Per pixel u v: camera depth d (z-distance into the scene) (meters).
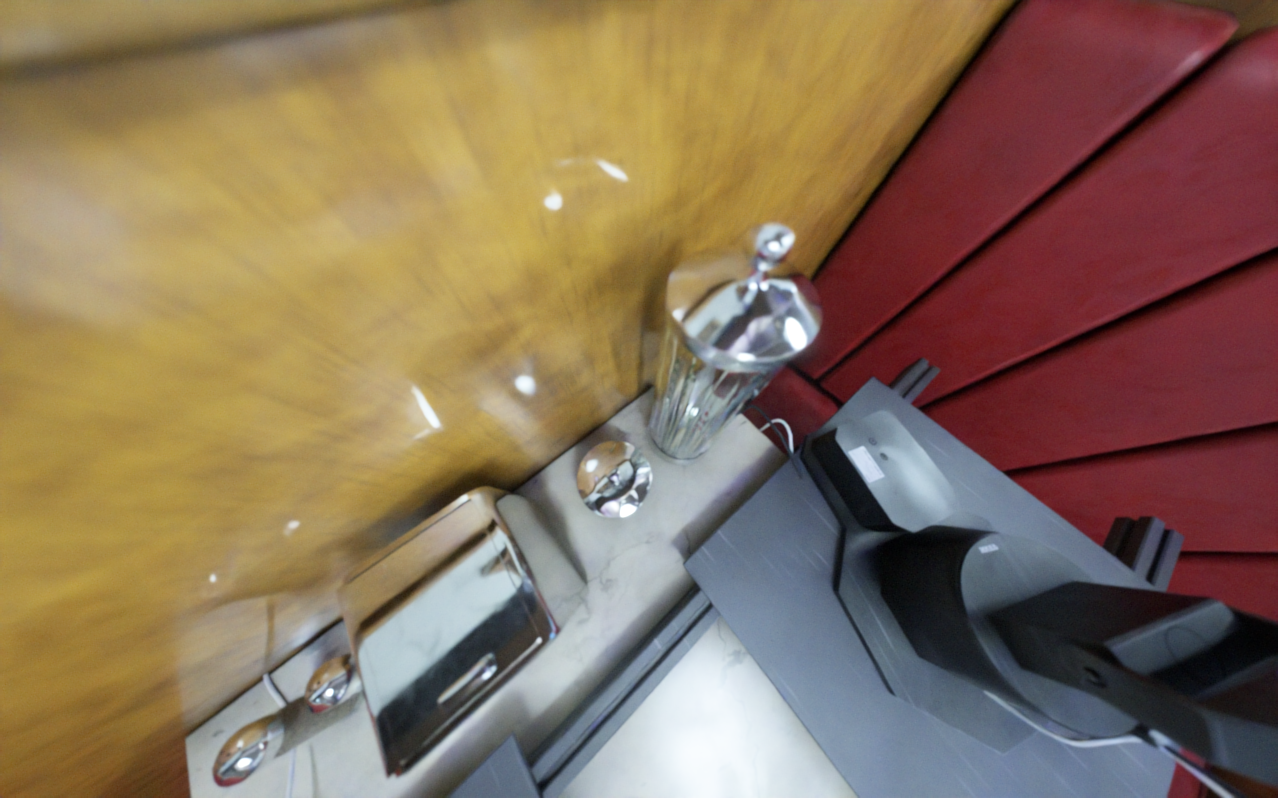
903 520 0.260
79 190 0.063
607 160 0.135
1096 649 0.158
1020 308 0.398
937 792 0.224
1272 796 0.415
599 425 0.395
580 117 0.115
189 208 0.073
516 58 0.092
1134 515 0.424
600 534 0.334
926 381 0.394
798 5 0.143
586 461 0.309
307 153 0.079
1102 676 0.155
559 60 0.099
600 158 0.132
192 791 0.244
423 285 0.122
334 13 0.062
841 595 0.272
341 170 0.085
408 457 0.191
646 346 0.312
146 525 0.118
